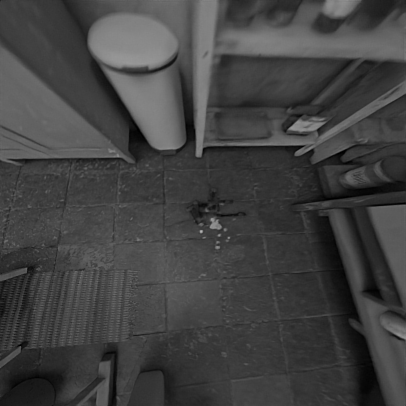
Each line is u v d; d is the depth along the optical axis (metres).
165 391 0.474
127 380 0.475
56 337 0.489
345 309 0.570
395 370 0.361
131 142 0.705
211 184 0.672
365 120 0.536
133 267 0.562
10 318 0.495
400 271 0.310
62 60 0.297
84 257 0.562
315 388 0.500
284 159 0.731
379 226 0.341
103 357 0.470
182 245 0.594
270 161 0.723
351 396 0.501
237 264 0.588
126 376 0.477
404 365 0.356
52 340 0.486
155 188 0.650
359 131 0.521
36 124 0.365
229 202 0.556
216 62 0.279
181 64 0.455
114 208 0.616
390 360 0.366
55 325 0.497
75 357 0.482
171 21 0.354
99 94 0.415
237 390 0.486
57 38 0.289
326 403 0.491
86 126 0.374
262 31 0.253
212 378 0.490
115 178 0.650
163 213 0.624
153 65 0.304
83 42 0.363
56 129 0.387
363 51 0.267
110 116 0.466
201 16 0.210
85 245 0.573
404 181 0.487
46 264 0.547
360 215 0.389
